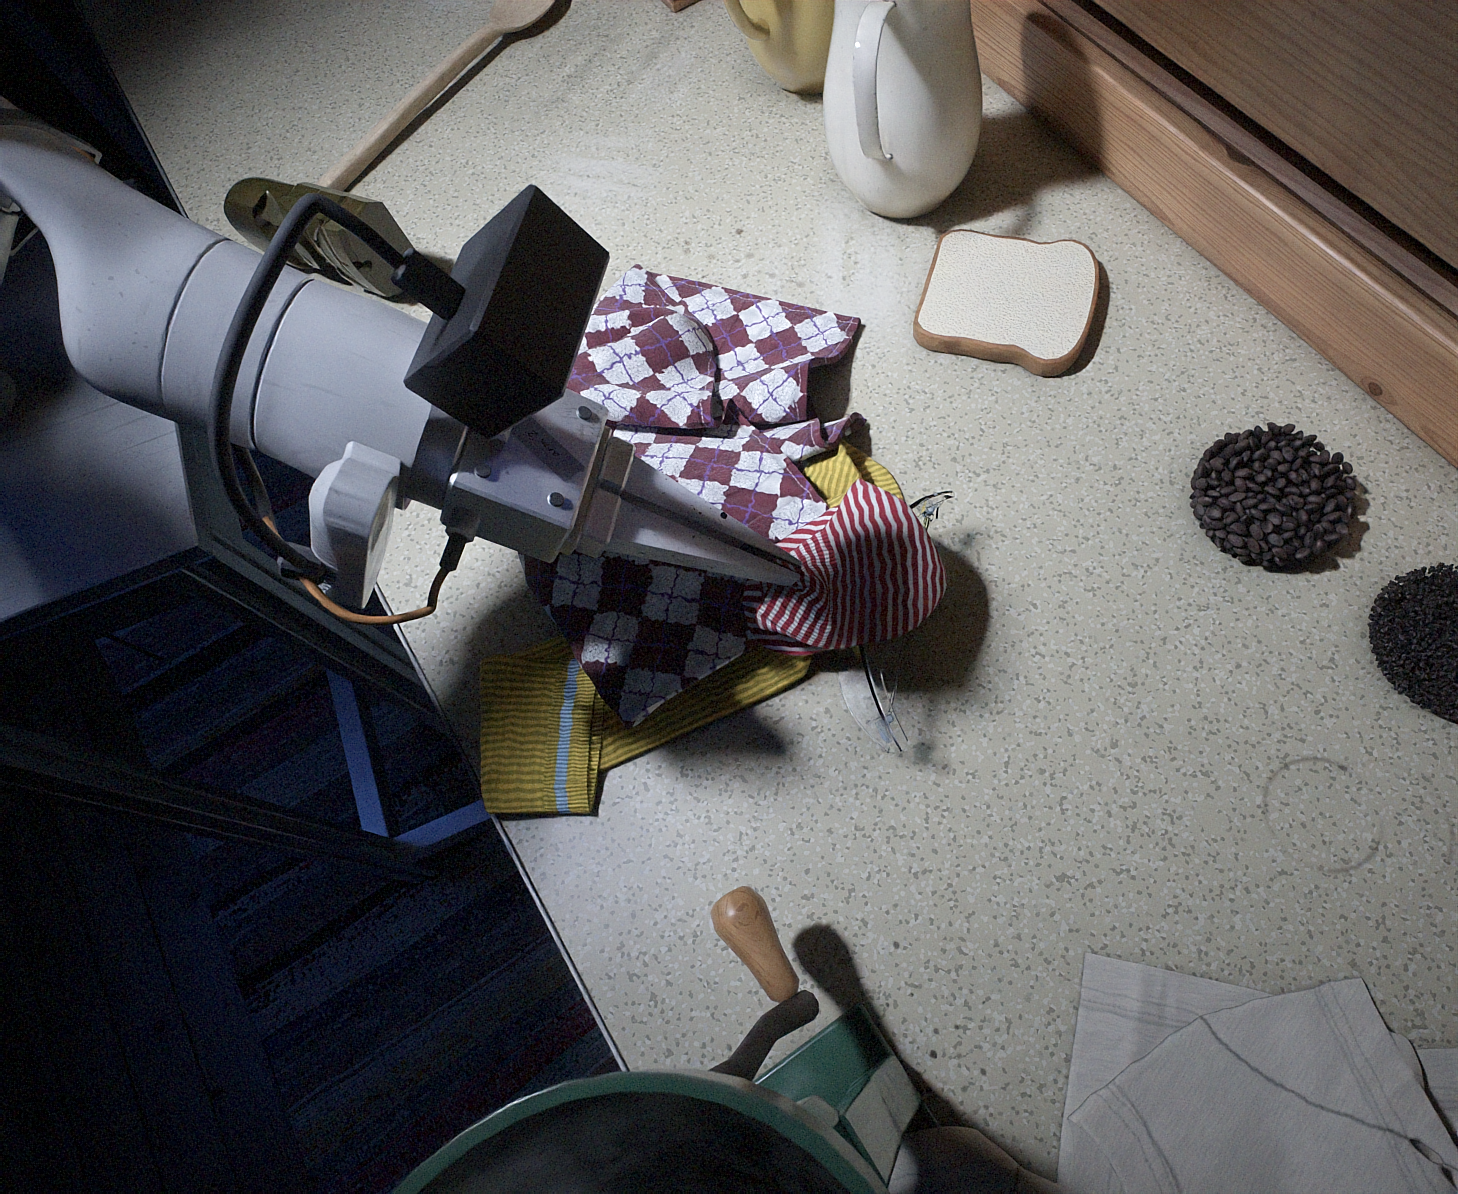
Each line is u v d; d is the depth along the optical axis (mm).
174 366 272
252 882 1310
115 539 568
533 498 327
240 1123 1185
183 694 1440
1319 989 383
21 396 620
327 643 719
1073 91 572
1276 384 517
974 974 395
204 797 869
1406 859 406
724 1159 187
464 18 694
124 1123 1192
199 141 649
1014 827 421
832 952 402
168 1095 1203
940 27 472
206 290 270
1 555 567
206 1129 1184
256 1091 1200
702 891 415
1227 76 493
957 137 526
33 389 622
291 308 283
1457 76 395
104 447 598
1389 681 435
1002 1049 382
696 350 518
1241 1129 362
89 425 606
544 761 435
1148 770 429
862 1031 381
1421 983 385
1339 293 487
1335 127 456
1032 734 438
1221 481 475
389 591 489
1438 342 453
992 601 469
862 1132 258
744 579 443
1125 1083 370
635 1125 172
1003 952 398
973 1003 390
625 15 686
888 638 406
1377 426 502
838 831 424
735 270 573
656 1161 185
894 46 475
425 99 640
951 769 433
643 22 681
